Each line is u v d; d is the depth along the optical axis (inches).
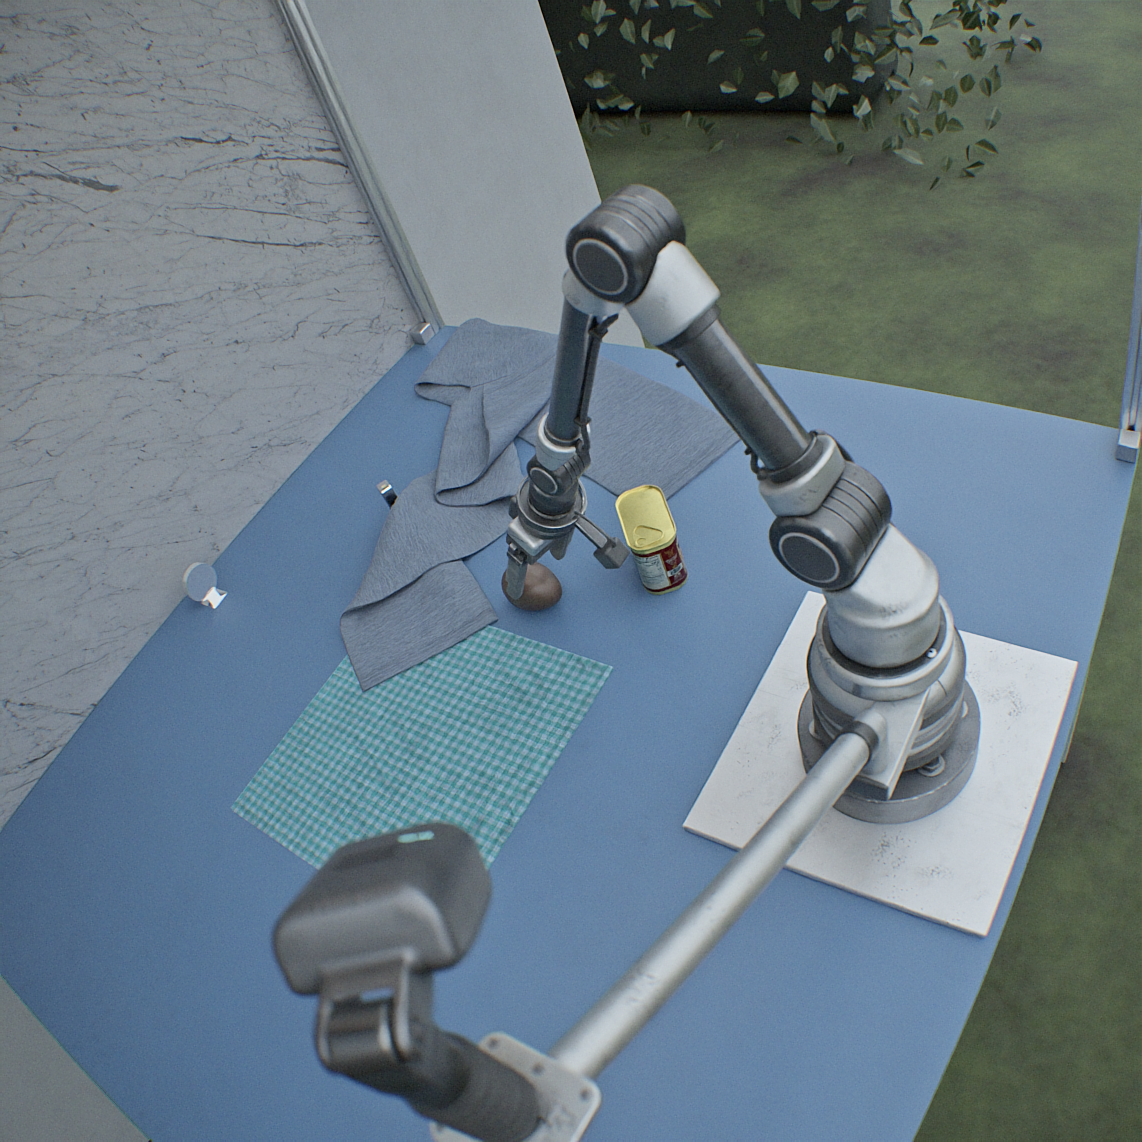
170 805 43.48
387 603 48.29
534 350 59.42
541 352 59.18
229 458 54.29
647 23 130.46
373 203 57.38
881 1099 27.41
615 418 53.23
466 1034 32.63
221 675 48.48
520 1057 15.17
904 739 28.46
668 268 23.64
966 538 41.49
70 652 47.63
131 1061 34.56
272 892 38.79
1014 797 32.62
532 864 36.76
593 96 158.12
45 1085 51.27
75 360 43.98
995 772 33.50
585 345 28.14
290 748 43.87
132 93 41.97
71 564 46.64
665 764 38.22
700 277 24.16
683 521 46.84
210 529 54.31
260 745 44.53
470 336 62.32
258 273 52.51
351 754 42.69
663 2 136.46
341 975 11.35
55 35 37.50
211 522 54.26
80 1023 36.29
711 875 34.52
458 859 12.89
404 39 59.53
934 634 28.78
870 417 48.23
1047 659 35.89
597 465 50.99
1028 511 41.49
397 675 45.10
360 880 11.85
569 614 44.84
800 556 27.40
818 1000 30.30
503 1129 13.25
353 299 59.33
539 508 36.59
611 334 91.01
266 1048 33.87
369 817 40.11
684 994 31.73
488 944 34.91
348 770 42.12
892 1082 27.68
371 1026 10.45
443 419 57.96
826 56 121.58
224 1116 32.17
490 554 48.93
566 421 31.66
